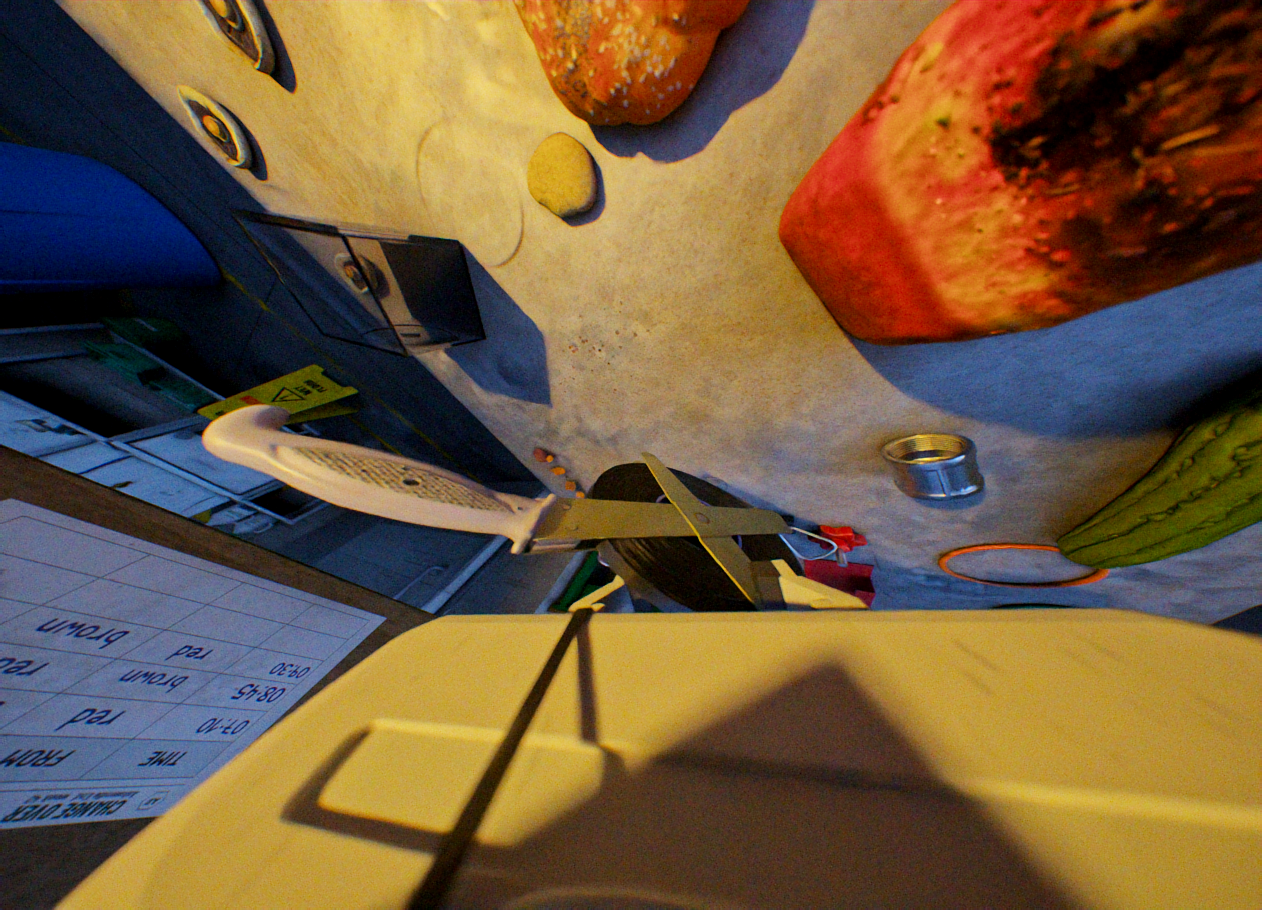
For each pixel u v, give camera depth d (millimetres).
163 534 158
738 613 76
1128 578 212
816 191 85
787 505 274
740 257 143
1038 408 150
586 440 299
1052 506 189
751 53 99
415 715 58
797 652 59
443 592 1229
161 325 1906
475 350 251
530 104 126
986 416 161
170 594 158
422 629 91
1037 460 170
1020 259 68
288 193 195
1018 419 157
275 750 55
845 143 73
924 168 65
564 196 140
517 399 284
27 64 895
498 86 125
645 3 86
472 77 125
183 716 157
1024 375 142
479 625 88
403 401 1741
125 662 145
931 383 157
